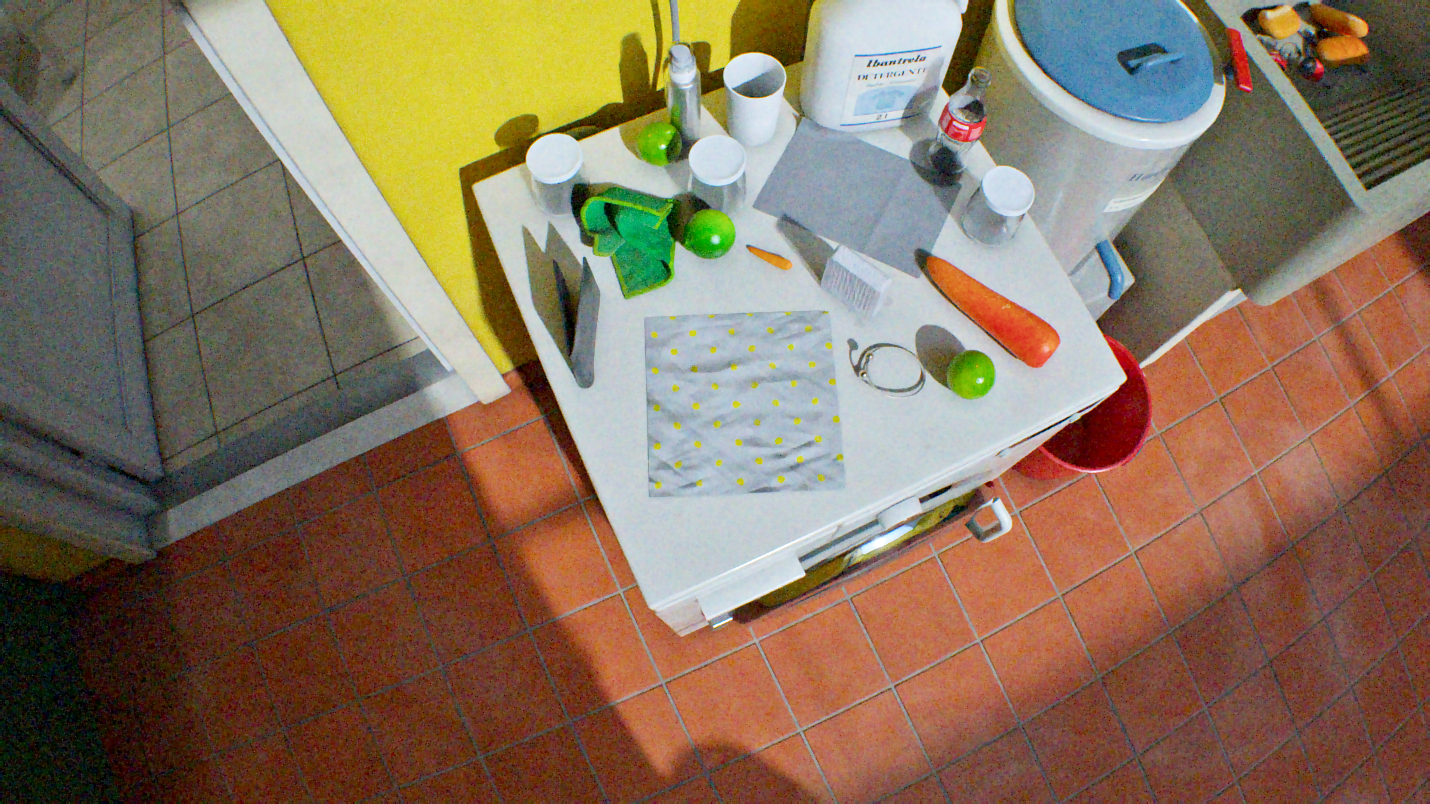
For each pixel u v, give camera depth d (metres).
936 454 0.929
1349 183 1.055
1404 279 1.994
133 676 1.602
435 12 0.825
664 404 0.937
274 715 1.601
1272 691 1.659
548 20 0.919
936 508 1.110
